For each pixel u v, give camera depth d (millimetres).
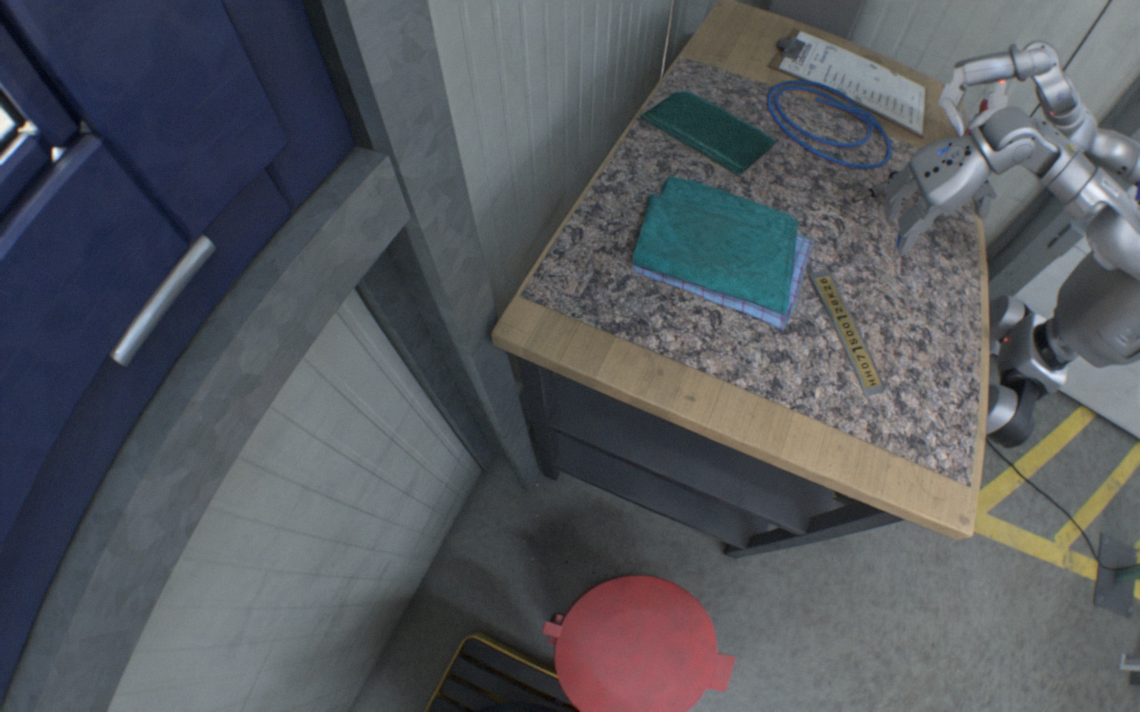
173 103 147
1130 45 576
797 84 788
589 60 841
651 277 575
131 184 145
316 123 244
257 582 517
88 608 164
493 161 694
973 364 531
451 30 467
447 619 1143
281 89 210
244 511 463
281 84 209
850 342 538
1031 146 365
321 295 284
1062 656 987
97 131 126
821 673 1064
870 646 1088
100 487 187
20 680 131
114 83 119
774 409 507
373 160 285
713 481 826
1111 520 1180
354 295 526
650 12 1024
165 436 202
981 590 1129
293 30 197
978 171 412
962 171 422
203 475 234
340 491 652
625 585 844
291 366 281
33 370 125
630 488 1134
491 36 538
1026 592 1107
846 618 1130
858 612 1135
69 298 134
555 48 701
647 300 565
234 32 156
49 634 147
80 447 167
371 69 233
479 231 751
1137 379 1136
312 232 259
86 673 162
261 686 581
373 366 622
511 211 829
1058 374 629
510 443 889
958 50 869
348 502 688
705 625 808
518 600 1172
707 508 1111
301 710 739
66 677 148
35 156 109
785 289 552
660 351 536
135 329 169
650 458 845
